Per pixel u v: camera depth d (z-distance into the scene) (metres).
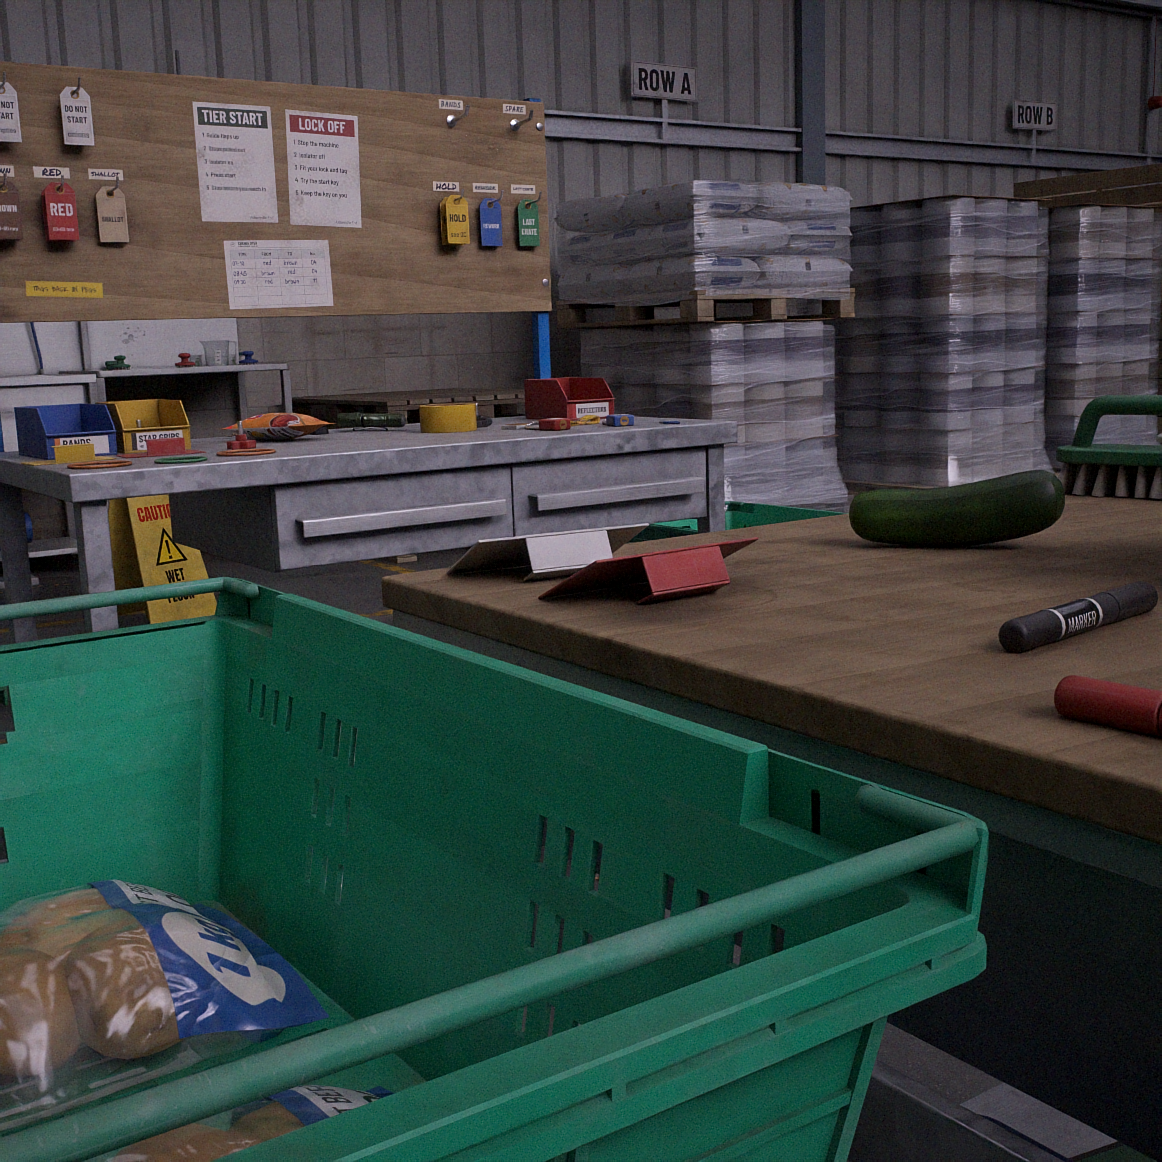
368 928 0.685
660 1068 0.330
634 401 7.085
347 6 7.199
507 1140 0.308
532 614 0.812
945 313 7.083
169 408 2.393
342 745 0.718
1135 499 1.237
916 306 7.282
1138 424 8.288
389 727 0.676
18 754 0.795
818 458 7.019
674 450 2.515
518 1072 0.315
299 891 0.752
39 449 2.219
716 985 0.354
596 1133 0.321
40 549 6.176
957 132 9.779
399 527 2.224
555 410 2.777
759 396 6.774
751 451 6.832
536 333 3.004
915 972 0.381
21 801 0.795
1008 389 7.468
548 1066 0.317
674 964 0.493
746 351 6.756
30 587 2.417
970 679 0.627
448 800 0.627
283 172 2.625
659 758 0.505
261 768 0.802
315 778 0.744
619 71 8.179
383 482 2.198
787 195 6.615
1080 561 0.926
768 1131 0.384
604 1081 0.320
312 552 2.145
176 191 2.518
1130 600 0.733
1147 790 0.480
